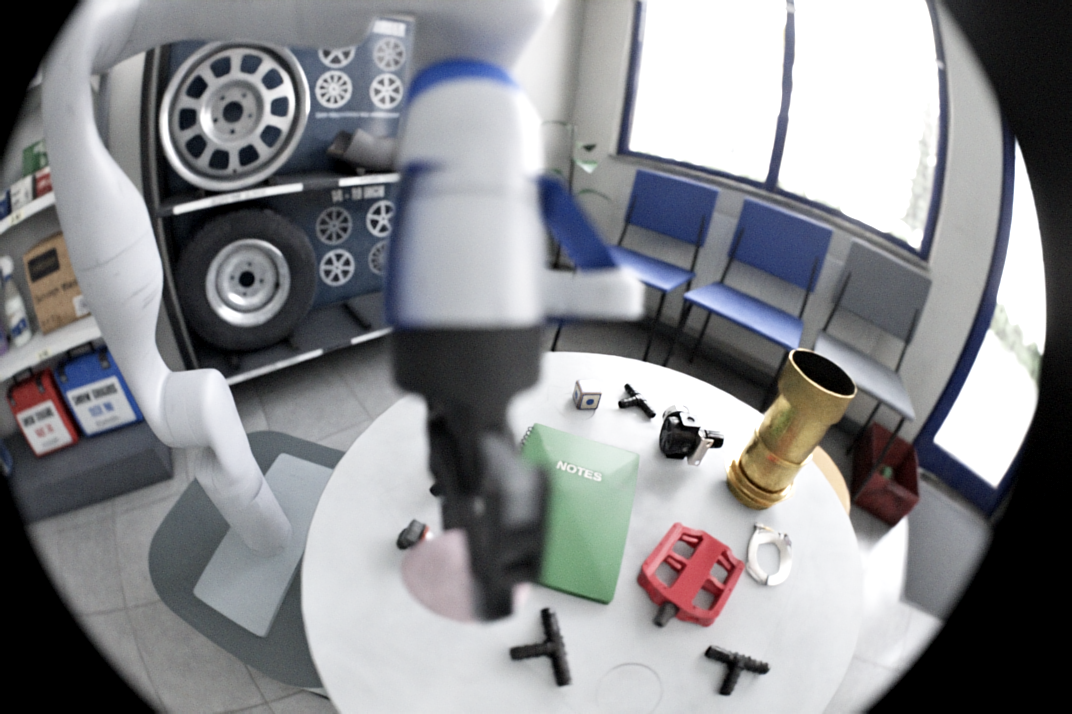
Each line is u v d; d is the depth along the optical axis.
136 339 0.211
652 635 0.235
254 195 0.782
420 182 0.141
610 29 1.544
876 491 0.748
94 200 0.129
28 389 0.318
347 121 1.126
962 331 0.660
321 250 1.268
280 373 1.256
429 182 0.139
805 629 0.196
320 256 1.275
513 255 0.143
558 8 1.490
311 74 0.951
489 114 0.138
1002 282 0.436
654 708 0.164
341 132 1.064
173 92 0.531
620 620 0.252
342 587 0.254
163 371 0.289
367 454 0.407
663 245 1.652
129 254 0.177
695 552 0.293
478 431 0.137
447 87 0.138
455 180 0.137
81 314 0.485
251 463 0.377
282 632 0.314
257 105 0.742
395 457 0.410
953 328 0.703
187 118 0.718
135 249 0.183
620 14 1.469
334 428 1.068
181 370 0.987
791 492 0.351
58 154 0.084
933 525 0.564
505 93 0.142
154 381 0.263
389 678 0.185
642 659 0.213
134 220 0.176
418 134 0.141
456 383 0.137
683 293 1.637
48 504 0.284
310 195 1.151
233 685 0.299
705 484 0.405
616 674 0.202
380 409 1.183
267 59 0.681
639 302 0.158
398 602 0.254
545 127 1.810
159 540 0.346
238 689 0.296
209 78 0.589
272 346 1.081
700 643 0.219
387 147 1.050
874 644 0.305
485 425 0.139
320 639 0.201
